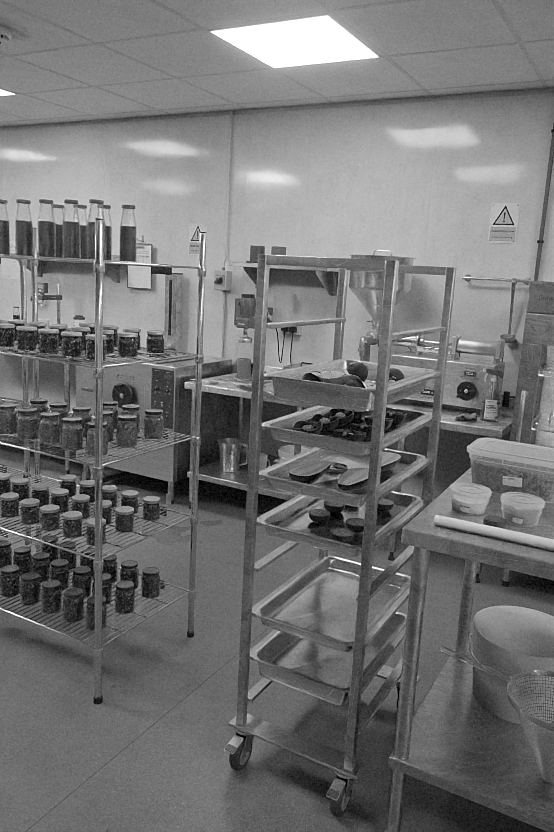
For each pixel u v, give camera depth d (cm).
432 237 393.4
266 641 212.3
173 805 193.4
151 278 490.7
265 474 192.3
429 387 367.3
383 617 203.1
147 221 489.2
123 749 214.5
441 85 360.1
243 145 443.2
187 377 425.7
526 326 313.1
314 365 211.0
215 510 430.1
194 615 299.3
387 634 233.1
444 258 391.9
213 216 462.1
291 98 404.4
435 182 388.0
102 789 197.8
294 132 424.8
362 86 370.3
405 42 297.4
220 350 475.4
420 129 387.7
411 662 171.5
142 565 346.0
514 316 378.2
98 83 394.7
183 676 254.4
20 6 280.1
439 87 364.0
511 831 190.8
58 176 523.4
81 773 203.5
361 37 293.9
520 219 369.3
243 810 193.0
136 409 261.0
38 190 535.5
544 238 365.0
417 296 402.6
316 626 202.8
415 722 192.5
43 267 545.2
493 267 379.7
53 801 192.4
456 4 253.5
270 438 466.4
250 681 253.6
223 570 345.4
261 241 447.3
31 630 280.0
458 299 391.6
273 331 452.9
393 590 228.9
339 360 226.8
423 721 193.1
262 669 203.4
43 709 231.4
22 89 418.8
